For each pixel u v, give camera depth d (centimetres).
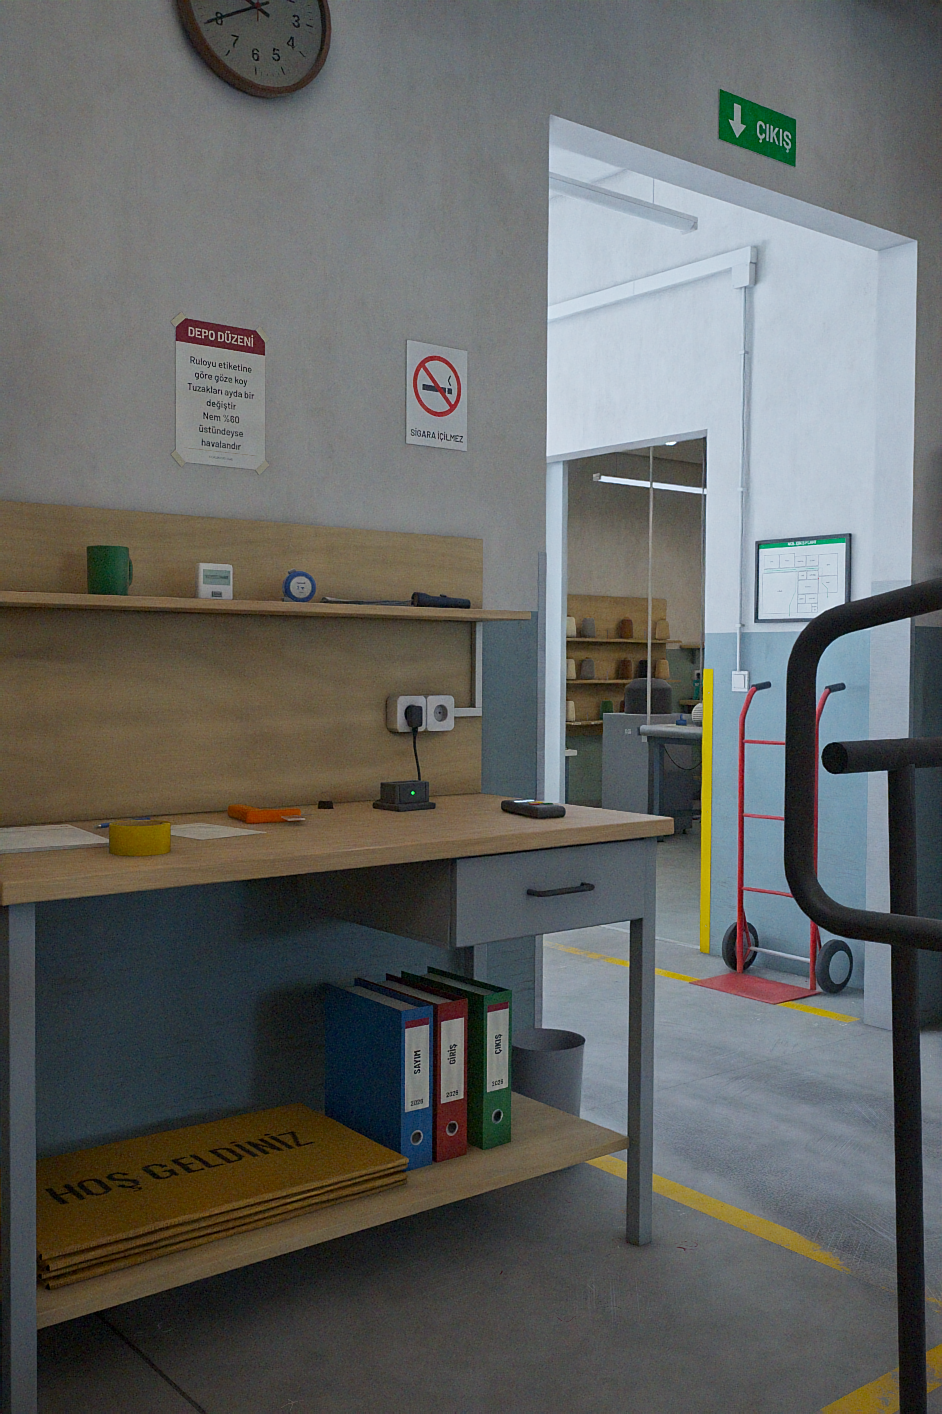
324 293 301.8
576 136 355.6
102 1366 234.2
